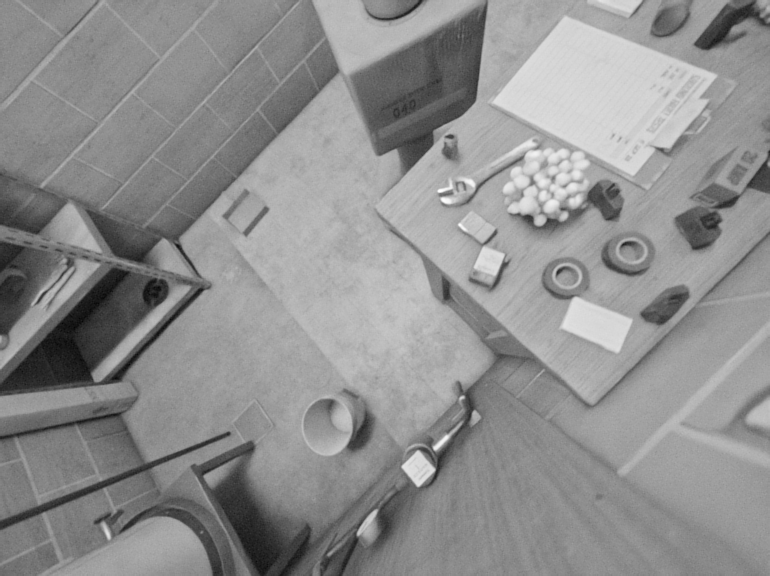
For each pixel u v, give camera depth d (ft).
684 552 0.534
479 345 4.175
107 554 2.644
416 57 2.000
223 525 3.288
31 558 3.306
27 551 3.325
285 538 4.249
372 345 4.511
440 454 2.141
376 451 4.205
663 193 1.330
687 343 1.091
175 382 5.149
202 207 5.632
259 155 5.713
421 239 1.539
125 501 4.354
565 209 1.410
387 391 4.331
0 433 3.739
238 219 5.513
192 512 3.227
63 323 5.299
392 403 4.283
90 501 4.054
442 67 2.143
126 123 3.973
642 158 1.363
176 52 3.830
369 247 4.835
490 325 3.570
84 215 4.049
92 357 5.238
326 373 4.585
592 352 1.272
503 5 5.160
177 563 2.806
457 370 4.175
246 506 4.460
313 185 5.307
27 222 3.969
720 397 0.799
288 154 5.564
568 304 1.328
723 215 1.263
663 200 1.325
